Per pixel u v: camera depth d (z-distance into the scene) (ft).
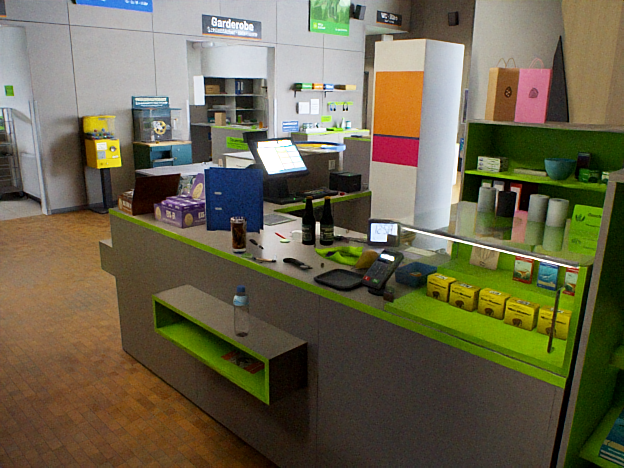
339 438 6.573
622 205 4.050
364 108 53.117
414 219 14.418
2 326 12.106
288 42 30.445
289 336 6.802
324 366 6.512
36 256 17.179
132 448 8.087
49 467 7.620
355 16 33.395
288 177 10.897
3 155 25.783
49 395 9.428
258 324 7.134
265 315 7.188
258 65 42.241
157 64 24.948
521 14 11.985
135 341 10.516
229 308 7.637
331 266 7.059
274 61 30.024
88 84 22.833
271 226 9.065
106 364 10.548
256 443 7.994
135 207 9.652
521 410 4.692
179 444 8.208
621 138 10.216
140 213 9.744
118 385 9.809
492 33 12.586
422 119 13.687
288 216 9.800
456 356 5.085
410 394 5.597
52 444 8.122
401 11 37.274
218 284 7.888
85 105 22.934
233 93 40.557
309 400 6.857
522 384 4.637
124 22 23.380
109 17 22.856
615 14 10.975
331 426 6.639
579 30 11.537
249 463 7.820
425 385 5.428
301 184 12.220
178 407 9.172
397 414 5.787
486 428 4.993
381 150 14.719
